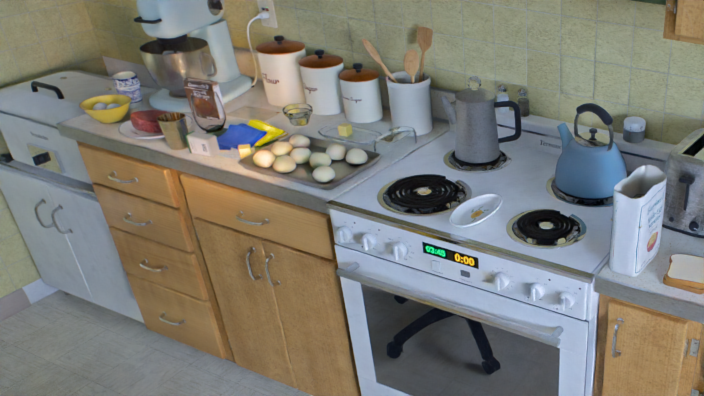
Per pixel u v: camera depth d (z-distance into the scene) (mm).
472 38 2193
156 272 2470
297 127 2293
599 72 2071
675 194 1759
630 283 1621
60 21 2809
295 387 2459
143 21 2186
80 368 2684
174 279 2443
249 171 2022
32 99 2512
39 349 2765
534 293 1693
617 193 1538
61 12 2803
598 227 1827
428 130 2280
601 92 2099
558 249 1732
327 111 2375
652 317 1644
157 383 2632
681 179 1701
